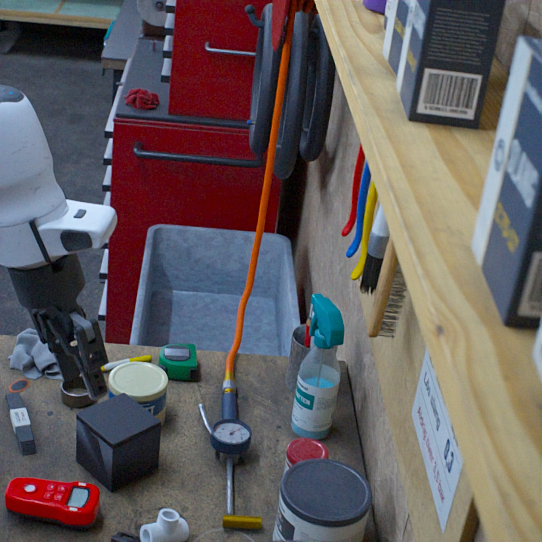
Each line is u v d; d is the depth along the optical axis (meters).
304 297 2.491
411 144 0.750
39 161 0.962
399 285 1.221
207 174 2.587
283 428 1.585
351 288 1.805
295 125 2.057
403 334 1.284
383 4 1.108
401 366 1.280
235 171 2.586
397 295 1.339
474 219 0.640
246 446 1.475
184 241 2.497
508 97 0.551
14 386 1.591
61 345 1.107
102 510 1.370
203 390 1.650
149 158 2.485
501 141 0.557
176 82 2.489
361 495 1.311
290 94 2.039
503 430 0.439
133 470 1.418
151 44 3.004
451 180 0.695
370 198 1.355
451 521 0.995
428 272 0.566
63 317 1.024
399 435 1.259
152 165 2.566
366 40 1.006
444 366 0.494
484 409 0.452
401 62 0.860
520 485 0.407
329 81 2.053
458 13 0.753
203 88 2.501
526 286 0.509
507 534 0.381
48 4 5.899
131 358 1.685
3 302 3.443
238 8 2.403
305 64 2.037
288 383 1.679
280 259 2.518
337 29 1.032
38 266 1.001
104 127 5.023
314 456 1.446
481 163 0.732
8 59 5.828
